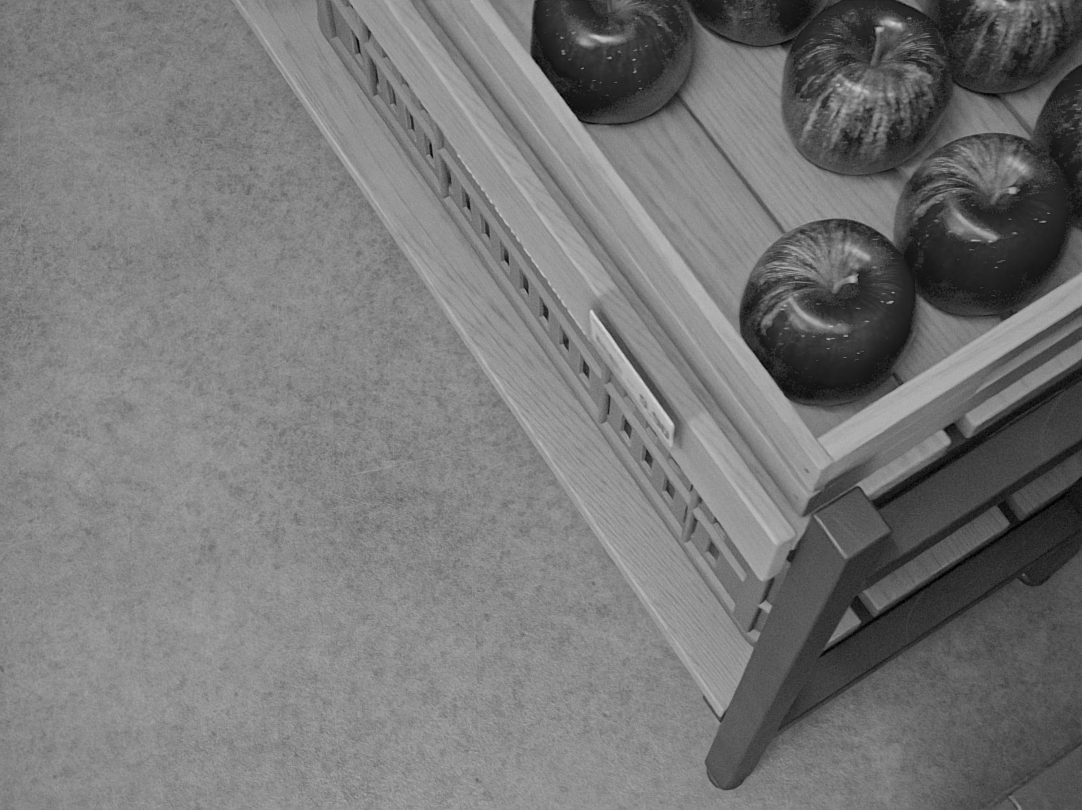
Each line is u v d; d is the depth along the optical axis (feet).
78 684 4.193
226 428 4.430
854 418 2.382
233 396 4.462
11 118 4.756
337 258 4.602
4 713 4.167
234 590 4.278
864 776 4.114
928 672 4.204
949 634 4.237
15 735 4.148
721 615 3.681
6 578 4.288
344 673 4.203
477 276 3.965
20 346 4.512
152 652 4.222
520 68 2.585
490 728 4.156
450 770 4.120
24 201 4.664
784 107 2.668
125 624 4.247
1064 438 2.710
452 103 2.789
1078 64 2.799
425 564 4.302
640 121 2.761
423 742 4.144
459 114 2.787
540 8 2.619
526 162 2.720
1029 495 3.776
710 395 2.621
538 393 3.862
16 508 4.353
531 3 2.840
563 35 2.589
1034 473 2.709
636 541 3.740
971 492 2.678
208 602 4.267
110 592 4.276
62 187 4.679
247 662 4.213
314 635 4.237
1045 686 4.191
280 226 4.636
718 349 2.465
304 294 4.565
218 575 4.291
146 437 4.421
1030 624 4.246
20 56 4.828
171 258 4.603
